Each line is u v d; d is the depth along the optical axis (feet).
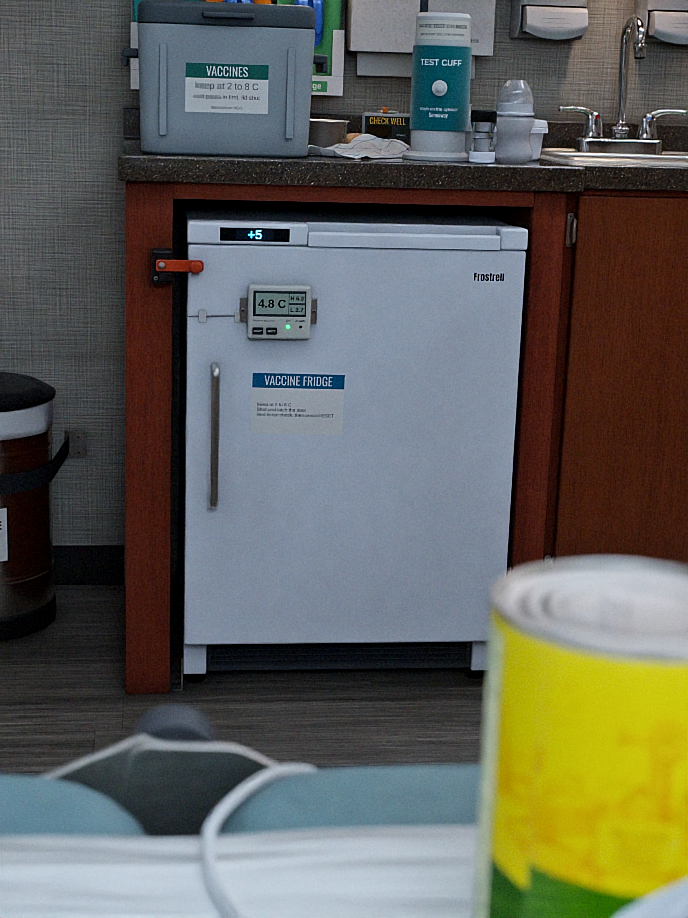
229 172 8.060
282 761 7.996
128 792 1.865
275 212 8.929
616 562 1.451
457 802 1.727
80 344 10.245
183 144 8.126
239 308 8.183
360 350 8.313
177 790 1.872
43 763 7.881
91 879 1.518
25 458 9.392
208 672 9.152
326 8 9.684
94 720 8.423
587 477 9.040
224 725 8.414
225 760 1.870
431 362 8.374
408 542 8.603
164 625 8.716
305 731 8.372
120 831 1.667
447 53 8.256
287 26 8.030
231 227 8.071
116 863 1.553
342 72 9.747
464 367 8.402
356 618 8.675
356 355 8.317
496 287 8.317
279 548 8.525
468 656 9.039
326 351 8.292
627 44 9.851
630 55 10.212
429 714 8.651
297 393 8.327
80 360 10.270
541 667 1.257
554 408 8.987
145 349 8.332
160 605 8.685
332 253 8.171
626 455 9.035
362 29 9.609
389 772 1.802
